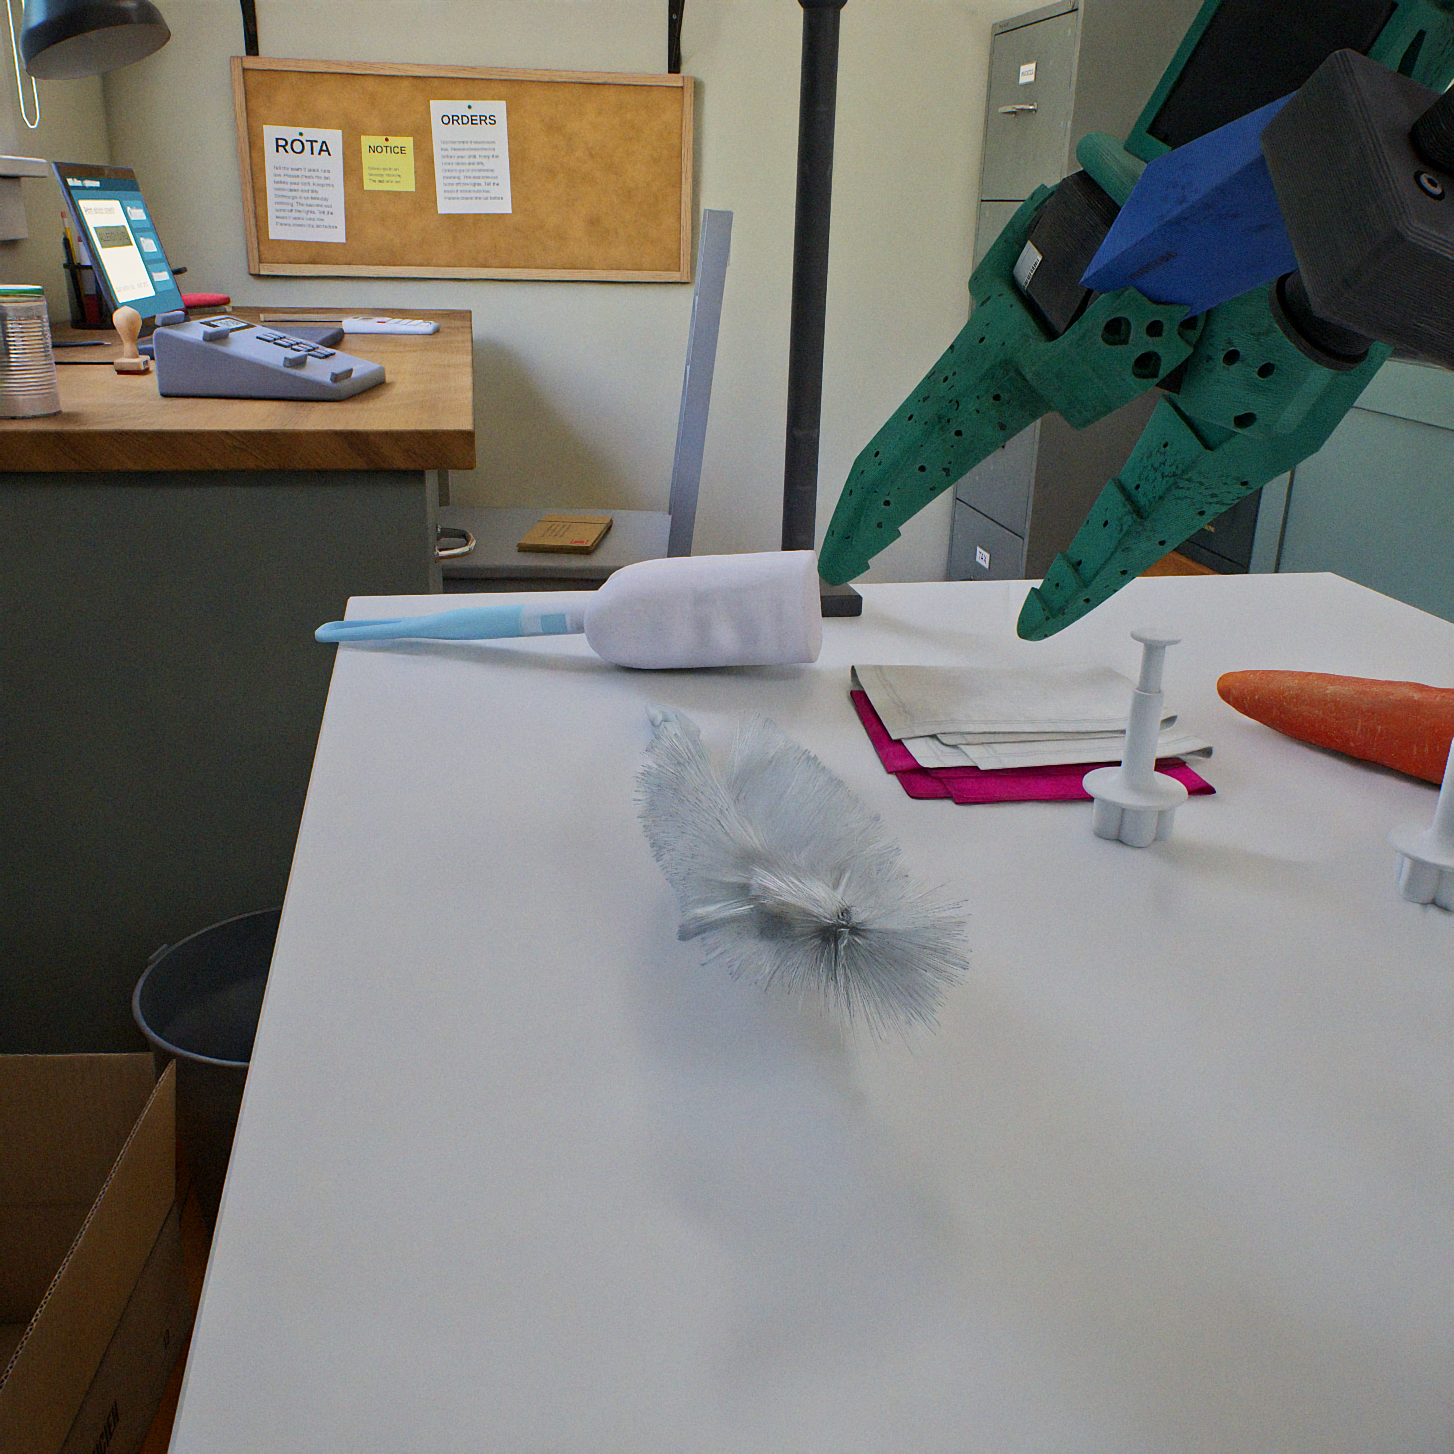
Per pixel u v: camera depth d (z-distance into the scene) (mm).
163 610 1399
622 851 474
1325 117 181
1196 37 224
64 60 1353
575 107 2812
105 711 1424
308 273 2828
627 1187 312
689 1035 370
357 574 1419
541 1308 277
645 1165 319
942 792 526
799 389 728
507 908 434
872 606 775
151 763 1451
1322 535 2092
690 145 2865
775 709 612
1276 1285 289
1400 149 173
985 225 2954
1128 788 487
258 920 1441
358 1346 267
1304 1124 340
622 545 2173
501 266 2892
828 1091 348
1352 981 405
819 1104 343
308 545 1401
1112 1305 282
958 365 271
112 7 1256
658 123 2848
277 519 1387
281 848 1507
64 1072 1171
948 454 274
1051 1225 304
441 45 2746
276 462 1334
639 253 2929
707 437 3102
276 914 1449
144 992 1306
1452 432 1806
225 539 1385
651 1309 278
